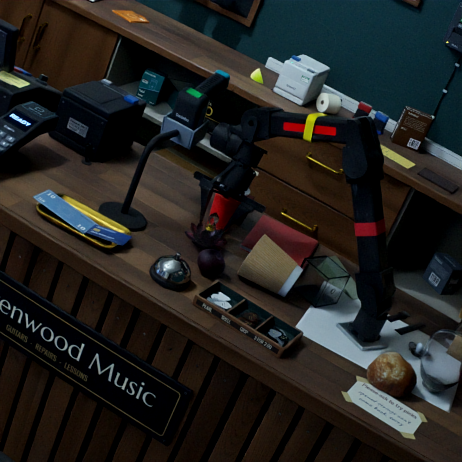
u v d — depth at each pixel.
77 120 2.310
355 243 3.443
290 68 3.480
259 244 2.050
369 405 1.840
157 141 2.071
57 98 2.469
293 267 2.056
